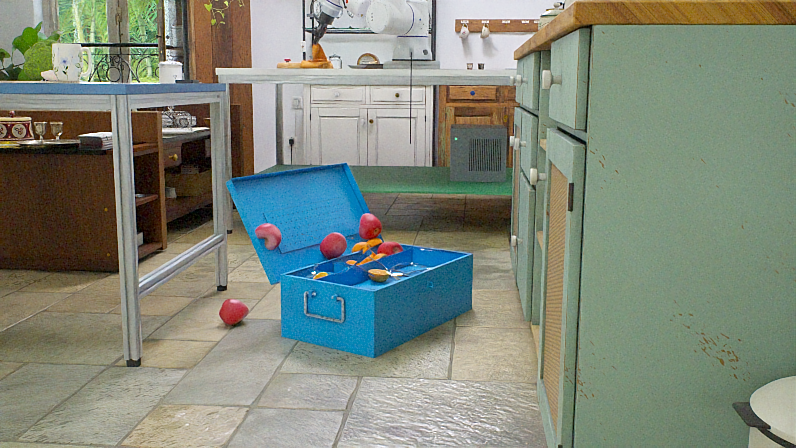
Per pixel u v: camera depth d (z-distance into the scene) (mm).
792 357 1215
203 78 5248
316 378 2101
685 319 1221
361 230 2830
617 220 1206
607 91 1177
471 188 4125
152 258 3499
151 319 2608
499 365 2207
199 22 5181
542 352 1681
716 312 1215
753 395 1079
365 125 5622
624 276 1219
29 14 6091
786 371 1220
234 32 5326
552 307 1533
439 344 2380
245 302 2816
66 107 2067
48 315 2644
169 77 4334
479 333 2487
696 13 1147
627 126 1182
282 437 1752
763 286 1202
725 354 1224
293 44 5938
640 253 1211
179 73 4366
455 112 5478
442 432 1782
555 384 1449
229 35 5309
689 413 1245
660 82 1167
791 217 1181
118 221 2107
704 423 1245
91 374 2119
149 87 2188
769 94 1156
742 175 1178
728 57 1153
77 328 2508
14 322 2564
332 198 2849
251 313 2683
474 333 2486
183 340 2405
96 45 6099
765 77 1152
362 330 2264
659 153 1184
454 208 4944
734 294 1208
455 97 5456
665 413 1249
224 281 2957
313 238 2668
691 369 1233
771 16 1138
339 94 5598
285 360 2240
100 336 2431
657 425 1253
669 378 1239
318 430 1788
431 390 2024
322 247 2629
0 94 2076
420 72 3858
